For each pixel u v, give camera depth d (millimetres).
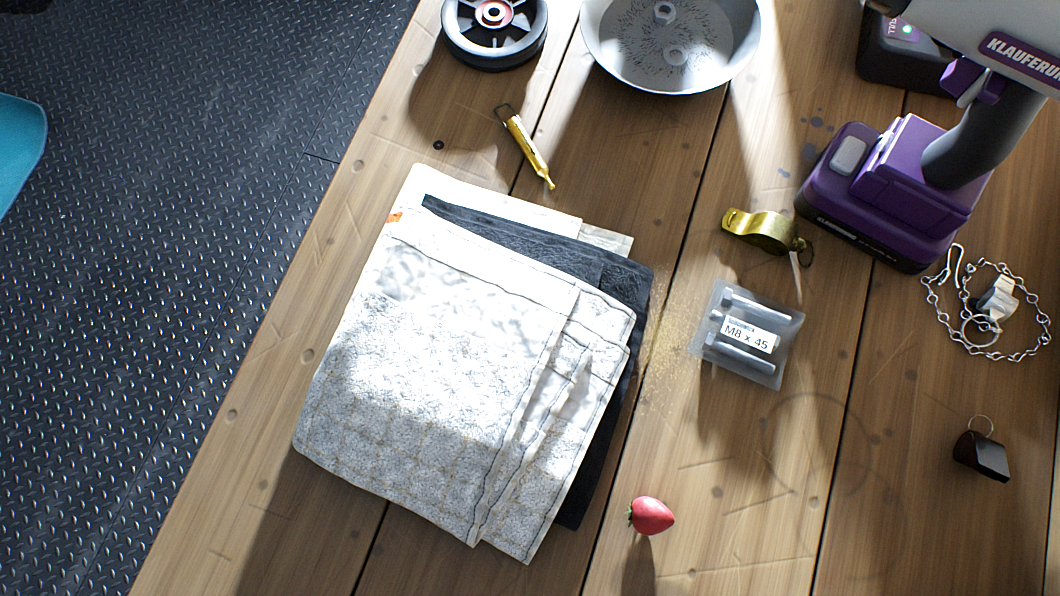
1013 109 375
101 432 1390
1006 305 490
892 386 491
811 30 596
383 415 446
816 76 580
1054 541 450
